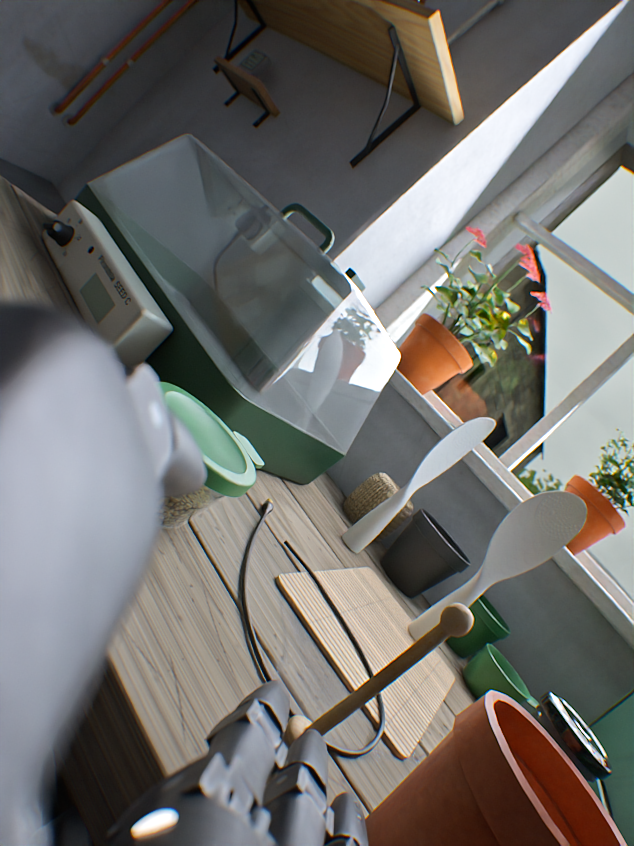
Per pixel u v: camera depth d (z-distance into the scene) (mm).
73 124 1218
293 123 1012
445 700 429
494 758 160
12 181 1007
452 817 160
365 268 951
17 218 458
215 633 246
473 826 152
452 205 963
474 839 150
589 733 294
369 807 231
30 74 1075
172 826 51
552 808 206
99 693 177
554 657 600
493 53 866
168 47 1218
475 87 861
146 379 59
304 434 489
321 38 975
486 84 855
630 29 860
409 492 550
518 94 833
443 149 853
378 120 865
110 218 498
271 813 97
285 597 339
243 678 235
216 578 286
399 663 187
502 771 155
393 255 972
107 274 412
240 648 253
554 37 824
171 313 426
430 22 662
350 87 977
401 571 584
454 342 806
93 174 1264
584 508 464
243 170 1033
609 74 932
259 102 1023
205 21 1216
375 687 188
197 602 254
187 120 1158
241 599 291
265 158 1017
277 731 118
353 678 318
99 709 175
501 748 161
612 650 574
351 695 192
